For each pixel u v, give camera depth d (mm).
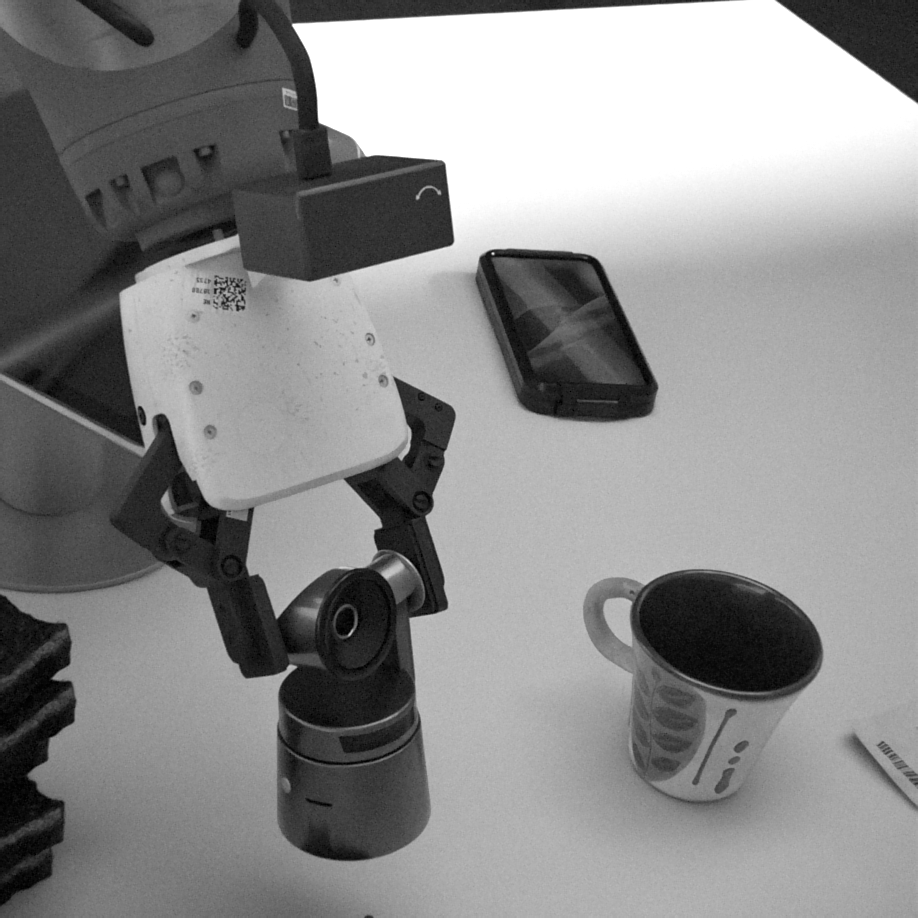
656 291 1403
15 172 999
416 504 823
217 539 777
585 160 1557
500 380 1274
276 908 885
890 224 1550
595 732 1014
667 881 936
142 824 913
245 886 892
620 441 1238
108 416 946
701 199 1534
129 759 946
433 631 1059
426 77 1638
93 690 980
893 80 3670
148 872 890
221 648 1021
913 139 1692
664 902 925
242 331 779
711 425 1270
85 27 751
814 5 3924
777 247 1488
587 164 1552
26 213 991
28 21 762
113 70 754
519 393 1252
